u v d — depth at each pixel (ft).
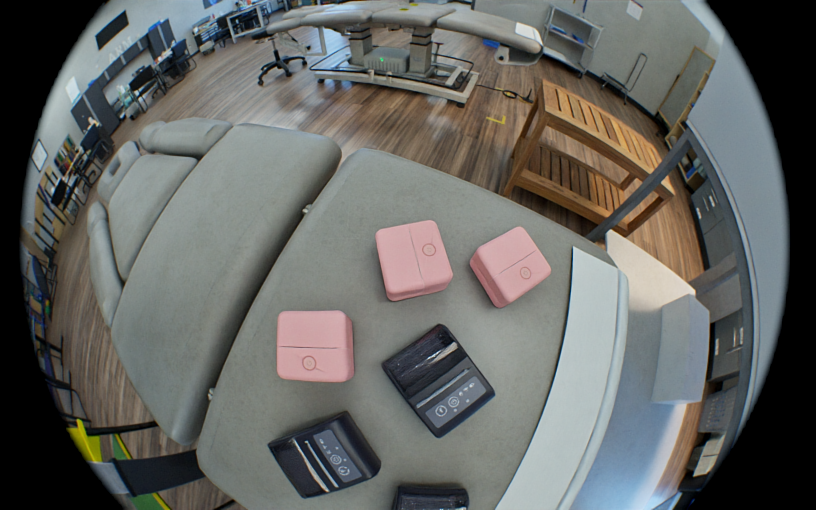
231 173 1.280
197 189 1.232
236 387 0.752
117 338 0.703
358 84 5.221
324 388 0.786
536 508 0.480
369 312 0.931
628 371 1.683
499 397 0.774
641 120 6.232
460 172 3.824
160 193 1.261
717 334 1.721
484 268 0.899
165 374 0.702
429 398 0.680
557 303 0.944
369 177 1.248
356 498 0.565
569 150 4.332
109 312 0.800
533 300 0.954
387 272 0.861
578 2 4.509
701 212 3.237
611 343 0.830
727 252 1.937
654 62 4.271
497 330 0.899
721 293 1.606
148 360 0.705
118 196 1.285
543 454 0.630
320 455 0.561
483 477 0.611
